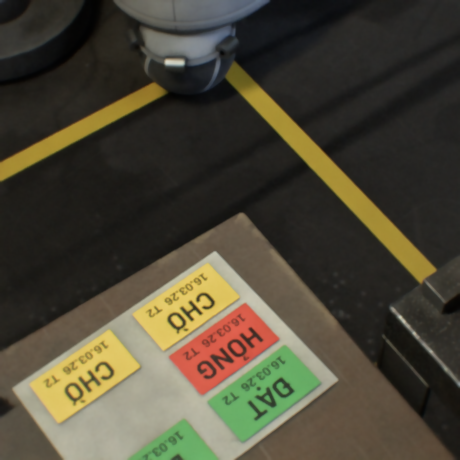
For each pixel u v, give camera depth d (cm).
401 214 160.7
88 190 165.9
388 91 176.5
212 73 168.3
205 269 53.6
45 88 180.1
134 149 170.7
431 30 185.3
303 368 49.9
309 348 50.9
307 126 172.4
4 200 165.3
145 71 181.5
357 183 164.7
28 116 176.2
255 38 185.5
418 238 157.9
